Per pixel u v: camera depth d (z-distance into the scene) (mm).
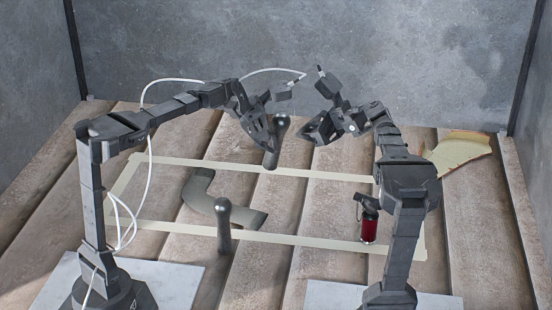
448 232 1635
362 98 2045
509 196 1761
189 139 1997
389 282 1175
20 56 1792
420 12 1863
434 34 1892
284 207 1717
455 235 1626
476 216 1689
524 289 1471
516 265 1536
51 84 1981
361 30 1922
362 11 1889
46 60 1938
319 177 1831
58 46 2004
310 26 1940
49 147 1957
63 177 1827
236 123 2078
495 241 1607
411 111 2043
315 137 1371
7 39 1720
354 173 1849
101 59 2120
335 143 1981
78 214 1690
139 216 1684
